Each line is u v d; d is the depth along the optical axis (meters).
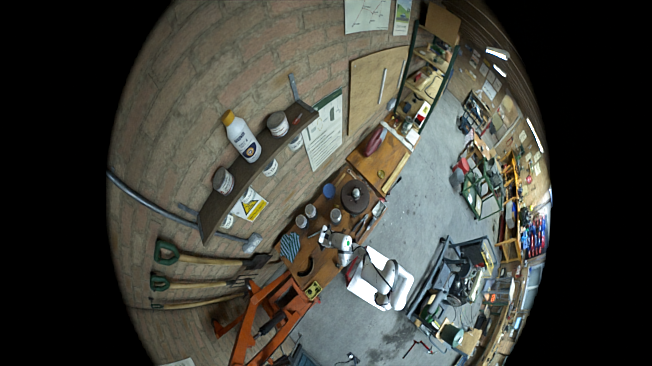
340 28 0.336
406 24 0.459
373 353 1.215
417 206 1.838
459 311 1.099
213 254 0.538
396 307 0.470
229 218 0.419
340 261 0.690
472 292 0.609
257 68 0.275
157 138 0.110
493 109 1.383
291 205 0.978
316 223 1.054
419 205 1.838
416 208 1.830
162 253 0.208
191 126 0.206
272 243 1.099
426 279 1.472
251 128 0.395
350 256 0.687
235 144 0.303
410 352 1.094
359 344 1.301
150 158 0.103
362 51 0.496
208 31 0.089
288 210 0.982
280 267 1.751
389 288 0.492
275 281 0.969
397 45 0.605
